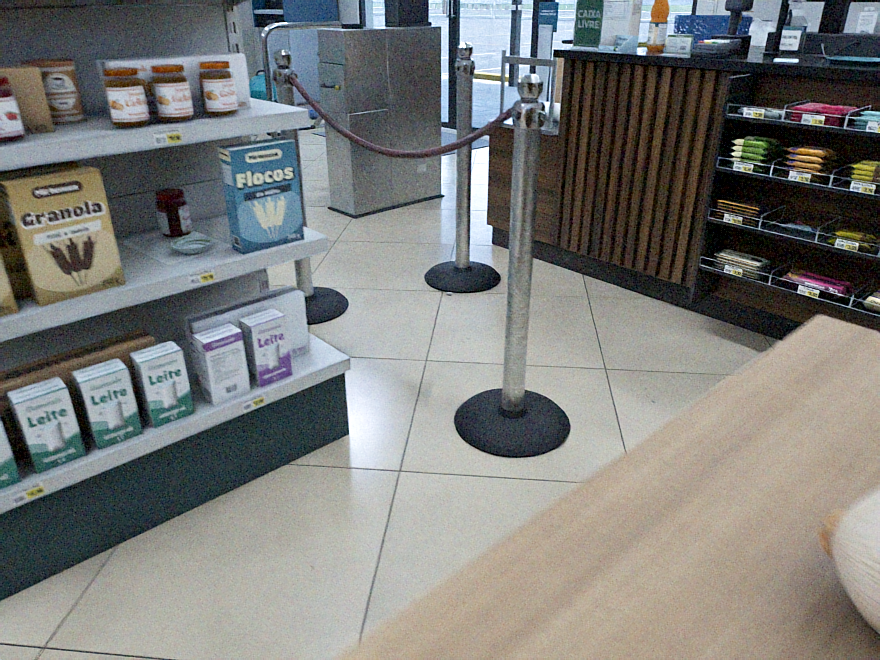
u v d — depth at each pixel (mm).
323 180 4554
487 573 314
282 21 6621
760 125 2235
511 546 330
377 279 2970
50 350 1671
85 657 1282
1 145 1224
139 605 1390
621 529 340
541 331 2504
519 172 1622
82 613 1373
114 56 1553
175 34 1625
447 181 4510
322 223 3700
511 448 1825
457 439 1901
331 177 3836
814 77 2075
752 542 331
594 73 2623
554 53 2694
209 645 1304
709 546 329
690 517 347
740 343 2409
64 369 1404
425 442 1890
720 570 315
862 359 495
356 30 3406
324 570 1472
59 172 1291
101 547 1515
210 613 1371
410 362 2299
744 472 379
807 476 376
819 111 1941
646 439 408
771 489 366
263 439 1723
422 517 1619
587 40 2656
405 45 3632
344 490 1709
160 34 1602
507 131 3057
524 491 1701
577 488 368
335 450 1859
